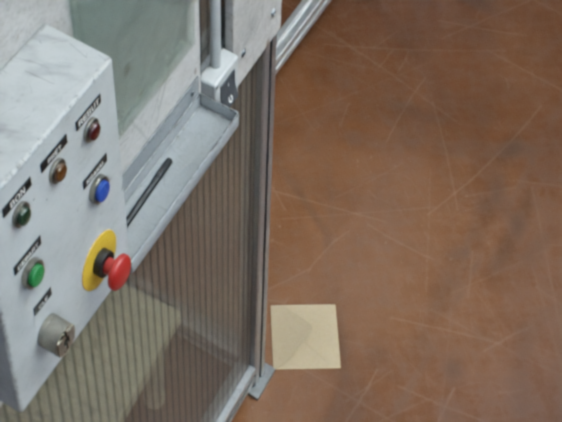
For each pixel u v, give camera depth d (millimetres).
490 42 3226
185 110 1638
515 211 2870
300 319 2634
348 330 2647
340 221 2835
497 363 2608
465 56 3191
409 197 2887
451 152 2980
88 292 1353
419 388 2563
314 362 2591
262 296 2369
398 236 2813
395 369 2589
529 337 2652
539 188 2917
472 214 2861
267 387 2551
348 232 2815
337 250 2782
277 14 1844
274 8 1821
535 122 3051
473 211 2866
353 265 2757
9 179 1111
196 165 1603
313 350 2610
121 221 1367
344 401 2537
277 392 2545
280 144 2979
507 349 2631
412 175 2930
